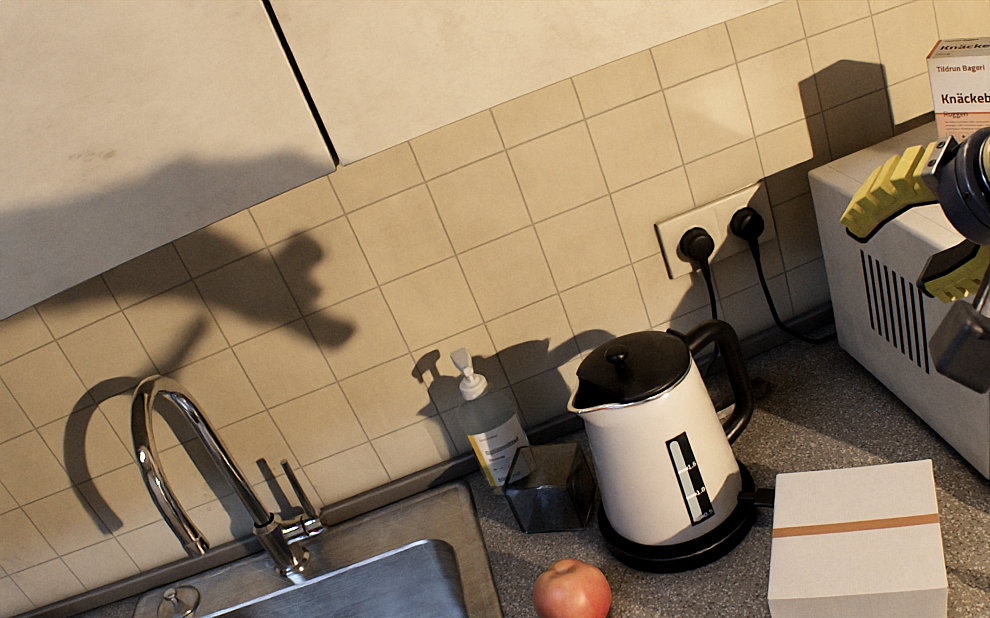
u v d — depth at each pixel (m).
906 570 0.631
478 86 0.614
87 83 0.562
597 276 1.058
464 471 1.128
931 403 0.850
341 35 0.582
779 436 0.979
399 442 1.110
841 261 0.955
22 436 1.015
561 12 0.601
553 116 0.965
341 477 1.118
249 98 0.589
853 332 0.998
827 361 1.066
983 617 0.660
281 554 1.051
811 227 1.082
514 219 1.009
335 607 1.061
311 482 1.114
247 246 0.967
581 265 1.049
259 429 1.068
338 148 0.615
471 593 0.931
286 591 1.042
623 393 0.794
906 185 0.358
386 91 0.604
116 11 0.546
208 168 0.604
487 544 0.998
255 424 1.064
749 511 0.864
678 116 0.989
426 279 1.022
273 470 1.097
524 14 0.597
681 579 0.845
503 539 0.997
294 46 0.579
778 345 1.133
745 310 1.117
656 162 1.009
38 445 1.024
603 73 0.953
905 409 0.933
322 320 1.021
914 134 0.938
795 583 0.668
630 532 0.868
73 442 1.031
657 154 1.005
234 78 0.581
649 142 0.997
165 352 1.003
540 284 1.050
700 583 0.831
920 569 0.626
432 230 0.998
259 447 1.079
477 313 1.052
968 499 0.782
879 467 0.740
